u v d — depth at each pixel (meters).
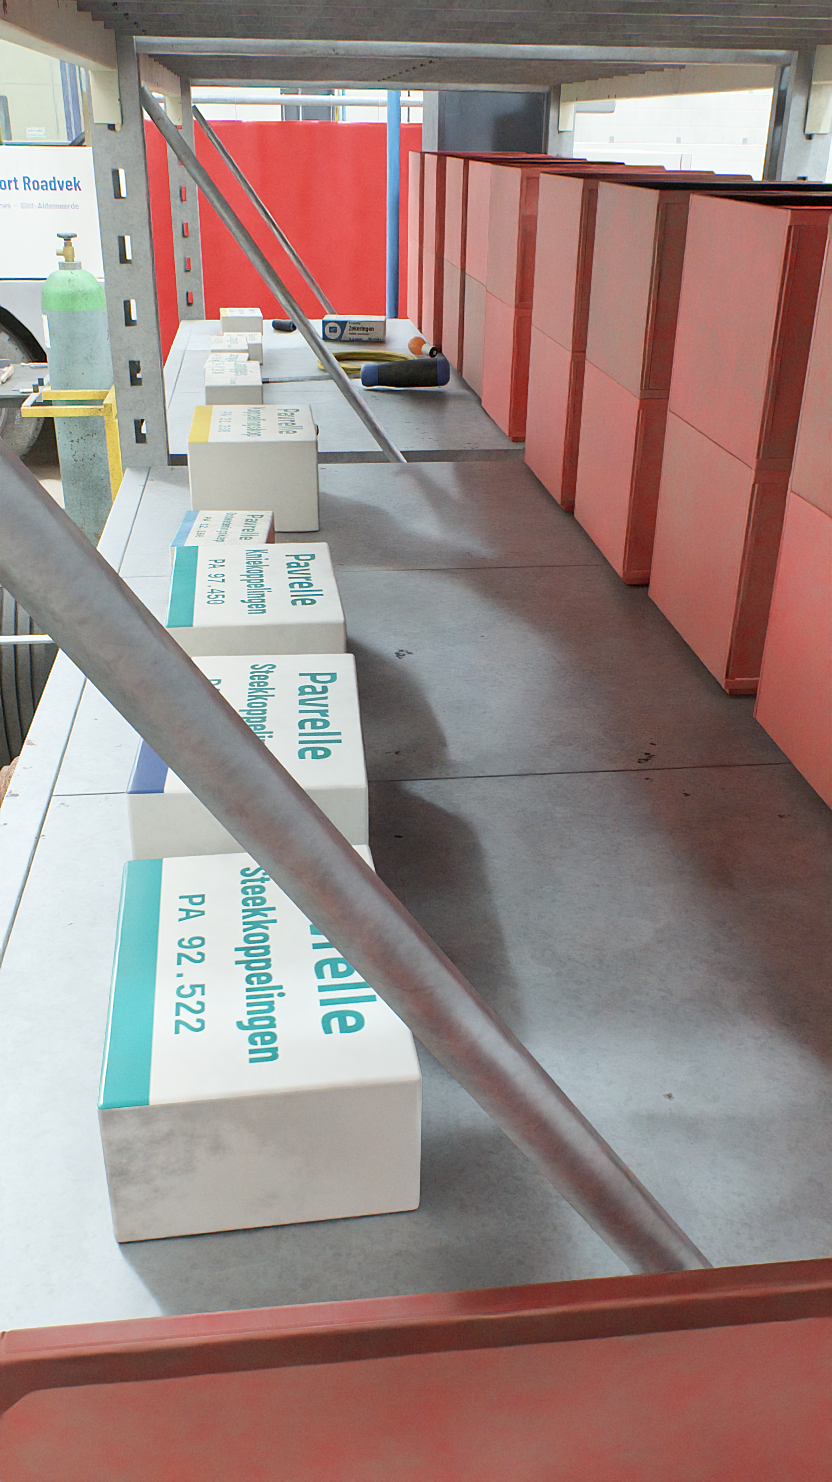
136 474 1.071
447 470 1.098
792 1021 0.422
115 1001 0.349
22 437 6.827
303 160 4.413
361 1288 0.323
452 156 1.529
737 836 0.533
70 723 0.625
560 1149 0.233
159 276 4.560
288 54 0.979
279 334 1.806
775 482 0.608
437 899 0.486
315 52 0.980
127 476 1.065
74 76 14.103
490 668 0.696
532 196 1.098
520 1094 0.226
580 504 0.926
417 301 1.808
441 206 1.587
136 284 1.029
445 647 0.723
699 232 0.671
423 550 0.889
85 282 4.262
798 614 0.568
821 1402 0.158
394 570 0.849
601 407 0.855
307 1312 0.143
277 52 0.977
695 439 0.689
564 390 0.945
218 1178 0.328
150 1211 0.330
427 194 1.673
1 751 3.291
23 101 14.158
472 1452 0.155
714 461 0.660
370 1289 0.323
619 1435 0.157
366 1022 0.342
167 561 0.859
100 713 0.636
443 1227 0.341
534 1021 0.420
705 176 1.012
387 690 0.667
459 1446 0.154
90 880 0.495
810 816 0.549
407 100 4.373
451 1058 0.221
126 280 1.027
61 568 0.172
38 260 6.422
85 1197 0.349
